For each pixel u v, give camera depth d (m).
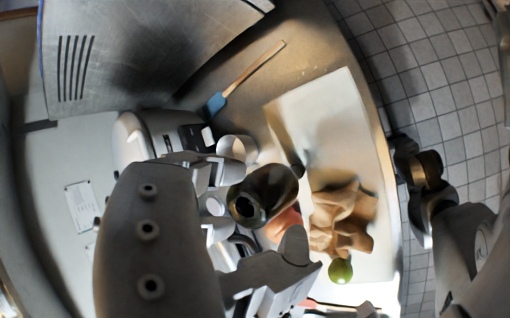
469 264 0.103
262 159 0.418
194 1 0.204
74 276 0.294
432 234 0.260
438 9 0.519
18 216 0.180
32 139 0.271
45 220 0.274
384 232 0.298
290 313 0.497
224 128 0.459
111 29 0.174
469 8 0.354
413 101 0.827
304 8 0.281
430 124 0.794
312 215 0.379
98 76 0.253
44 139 0.310
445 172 0.782
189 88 0.502
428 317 0.863
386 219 0.292
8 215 0.130
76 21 0.116
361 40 0.898
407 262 0.997
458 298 0.091
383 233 0.299
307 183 0.370
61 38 0.119
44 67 0.133
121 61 0.257
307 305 0.438
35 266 0.177
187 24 0.251
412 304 0.973
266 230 0.363
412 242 0.966
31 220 0.232
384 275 0.307
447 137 0.741
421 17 0.619
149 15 0.191
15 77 0.186
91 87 0.268
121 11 0.154
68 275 0.279
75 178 0.389
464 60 0.540
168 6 0.192
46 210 0.285
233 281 0.060
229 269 0.395
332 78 0.295
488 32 0.328
